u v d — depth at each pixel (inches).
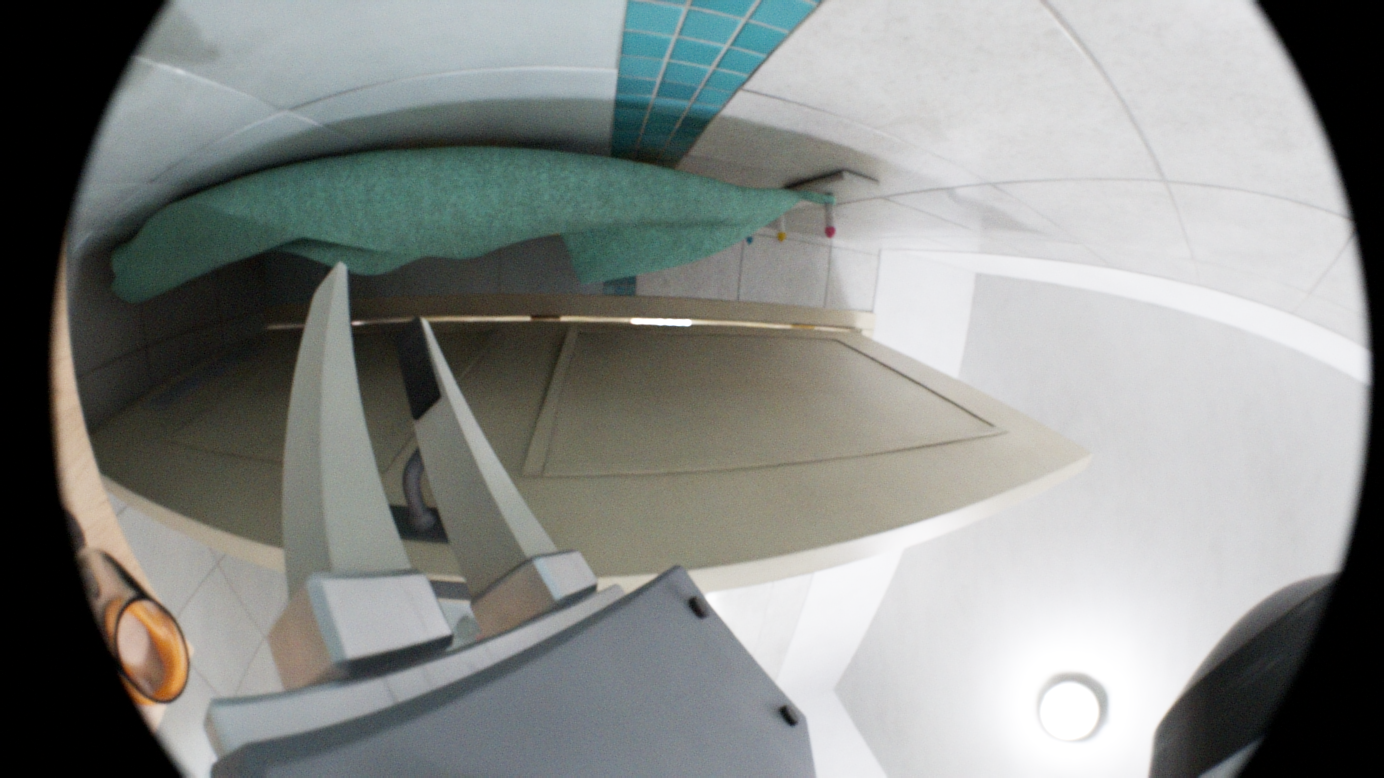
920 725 52.15
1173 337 22.47
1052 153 7.70
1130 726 14.12
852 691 76.49
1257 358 10.86
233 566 16.20
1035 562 39.85
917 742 51.03
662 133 13.55
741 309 43.71
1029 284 43.73
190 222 6.51
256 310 24.53
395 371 21.12
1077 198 10.06
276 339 23.90
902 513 13.58
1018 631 39.32
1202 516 16.45
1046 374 41.66
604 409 20.04
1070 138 6.35
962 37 4.58
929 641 57.08
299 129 6.54
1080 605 30.53
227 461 8.17
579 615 2.69
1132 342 28.31
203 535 4.95
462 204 12.35
